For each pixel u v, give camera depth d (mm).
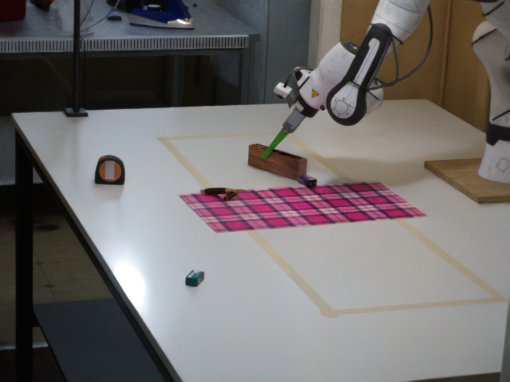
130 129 4031
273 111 4298
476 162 3824
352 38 4566
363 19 4558
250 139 3993
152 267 3017
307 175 3629
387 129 4167
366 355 2643
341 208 3449
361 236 3268
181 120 4149
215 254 3110
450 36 4641
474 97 4494
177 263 3047
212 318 2773
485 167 3689
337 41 4537
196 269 3019
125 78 7208
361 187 3616
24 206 4184
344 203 3486
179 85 6537
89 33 5317
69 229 5673
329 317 2806
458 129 4206
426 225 3364
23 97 7084
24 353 4322
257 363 2586
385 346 2686
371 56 3410
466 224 3385
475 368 2611
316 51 4558
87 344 4058
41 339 4654
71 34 5291
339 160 3840
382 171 3763
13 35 5252
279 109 4325
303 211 3413
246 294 2899
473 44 3665
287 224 3318
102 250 3099
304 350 2651
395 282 3004
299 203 3469
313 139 4025
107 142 3895
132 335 4134
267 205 3443
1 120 6252
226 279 2973
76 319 4224
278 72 5845
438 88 4708
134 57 7189
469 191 3578
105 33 5363
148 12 5512
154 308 2806
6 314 4835
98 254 3103
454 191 3628
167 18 5497
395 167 3804
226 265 3050
